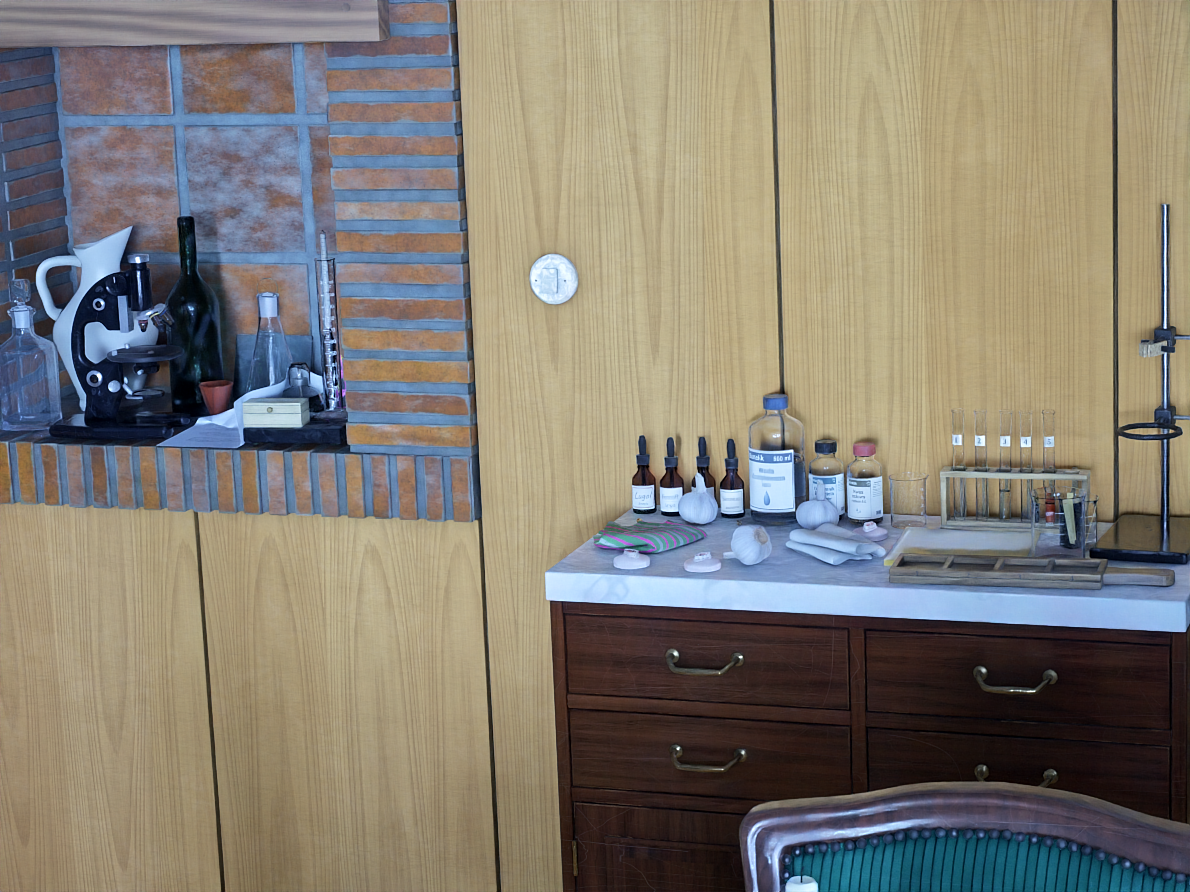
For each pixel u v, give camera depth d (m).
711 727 3.788
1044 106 3.876
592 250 4.134
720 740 3.787
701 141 4.045
